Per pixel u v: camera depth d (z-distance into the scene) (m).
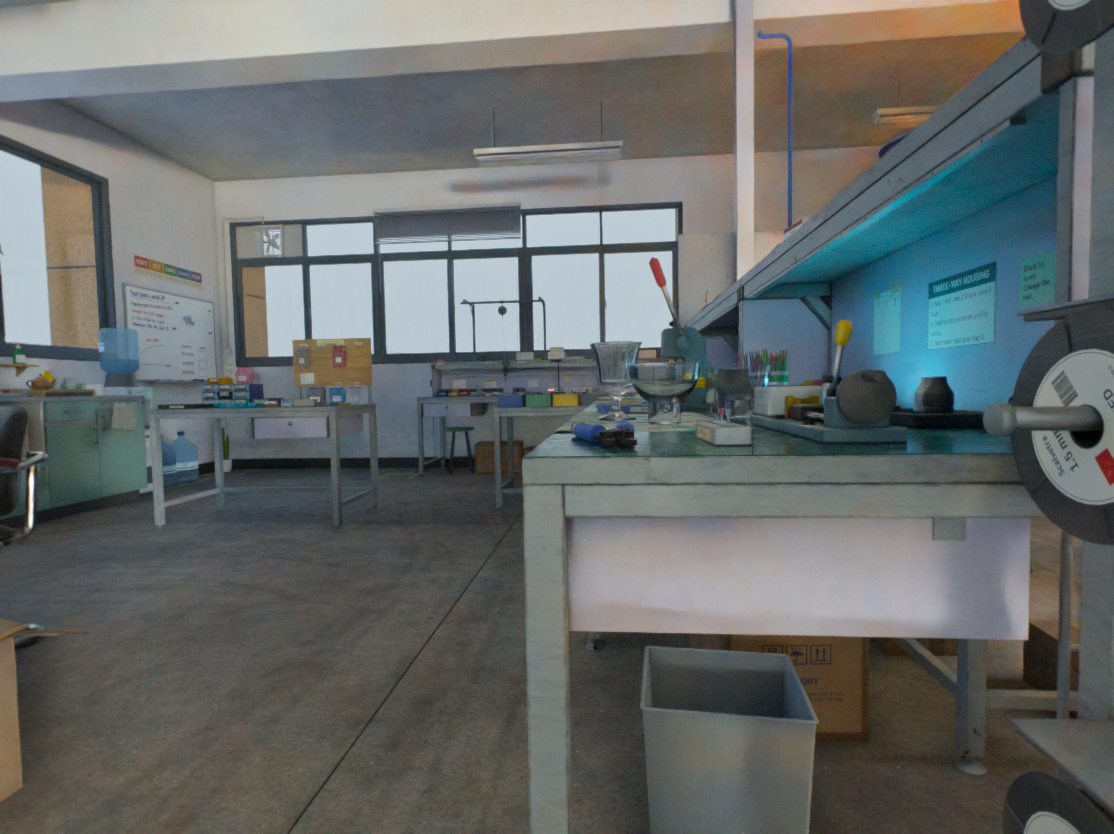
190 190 6.193
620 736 1.433
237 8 3.432
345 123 5.195
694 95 4.810
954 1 3.080
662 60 4.284
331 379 4.153
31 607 2.392
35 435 3.991
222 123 5.152
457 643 1.976
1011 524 0.574
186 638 2.058
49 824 1.175
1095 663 0.486
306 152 5.806
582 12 3.255
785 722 1.031
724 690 1.301
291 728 1.494
